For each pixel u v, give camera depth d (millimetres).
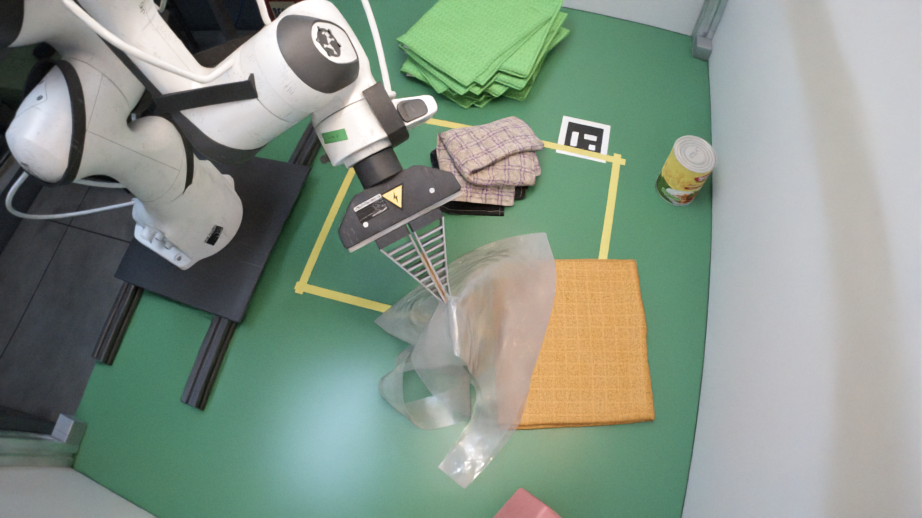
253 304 747
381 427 665
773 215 560
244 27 2109
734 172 730
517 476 634
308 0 462
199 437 652
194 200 660
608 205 818
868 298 334
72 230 1648
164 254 737
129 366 698
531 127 893
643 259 773
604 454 644
